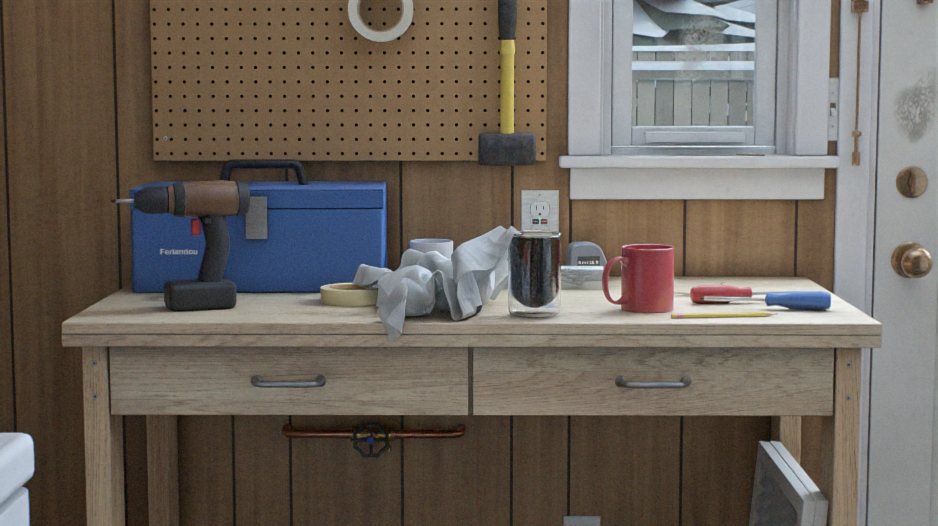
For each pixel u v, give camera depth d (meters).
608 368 2.326
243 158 2.796
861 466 2.866
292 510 2.888
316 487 2.882
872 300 2.840
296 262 2.610
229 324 2.297
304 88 2.780
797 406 2.328
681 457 2.866
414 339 2.295
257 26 2.769
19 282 2.848
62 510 2.894
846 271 2.814
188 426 2.873
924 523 2.877
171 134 2.793
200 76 2.781
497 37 2.765
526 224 2.820
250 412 2.341
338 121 2.786
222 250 2.429
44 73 2.805
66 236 2.837
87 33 2.796
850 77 2.775
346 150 2.792
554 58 2.789
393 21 2.765
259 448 2.876
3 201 2.832
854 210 2.801
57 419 2.875
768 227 2.817
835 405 2.328
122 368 2.337
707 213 2.816
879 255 2.823
